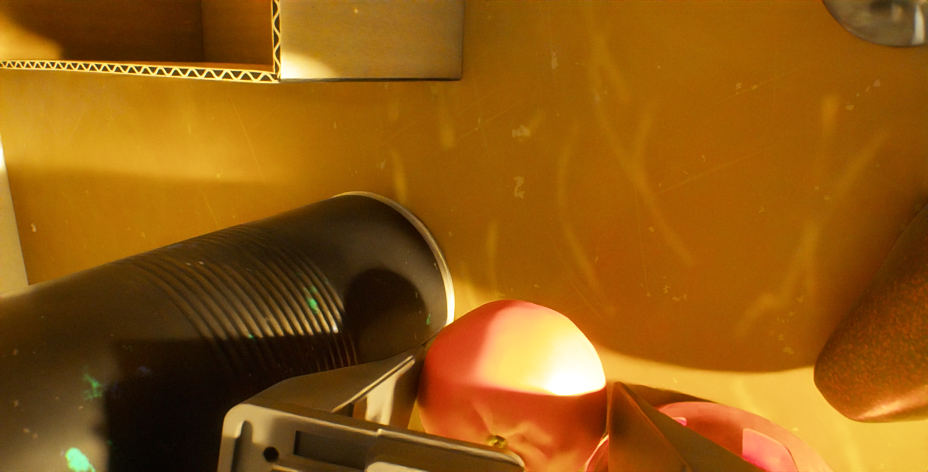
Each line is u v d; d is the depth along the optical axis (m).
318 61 0.152
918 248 0.140
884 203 0.174
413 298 0.231
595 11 0.201
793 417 0.204
